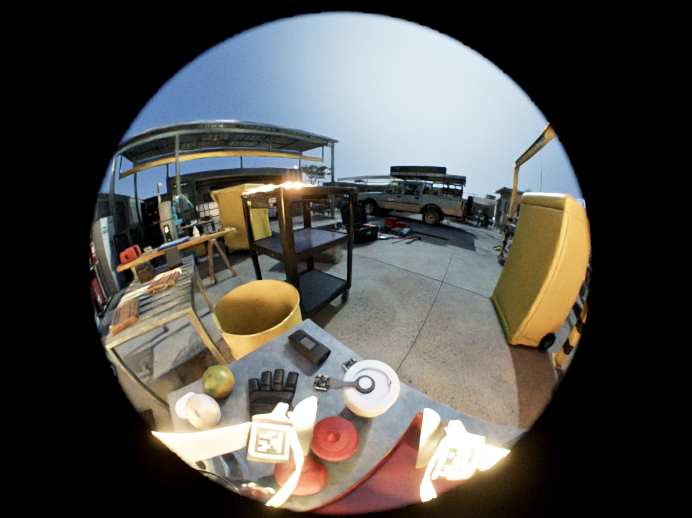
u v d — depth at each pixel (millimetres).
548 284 543
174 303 494
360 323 1281
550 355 494
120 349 453
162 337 849
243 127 3175
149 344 720
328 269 2219
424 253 2830
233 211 2407
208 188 5837
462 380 700
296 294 678
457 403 573
